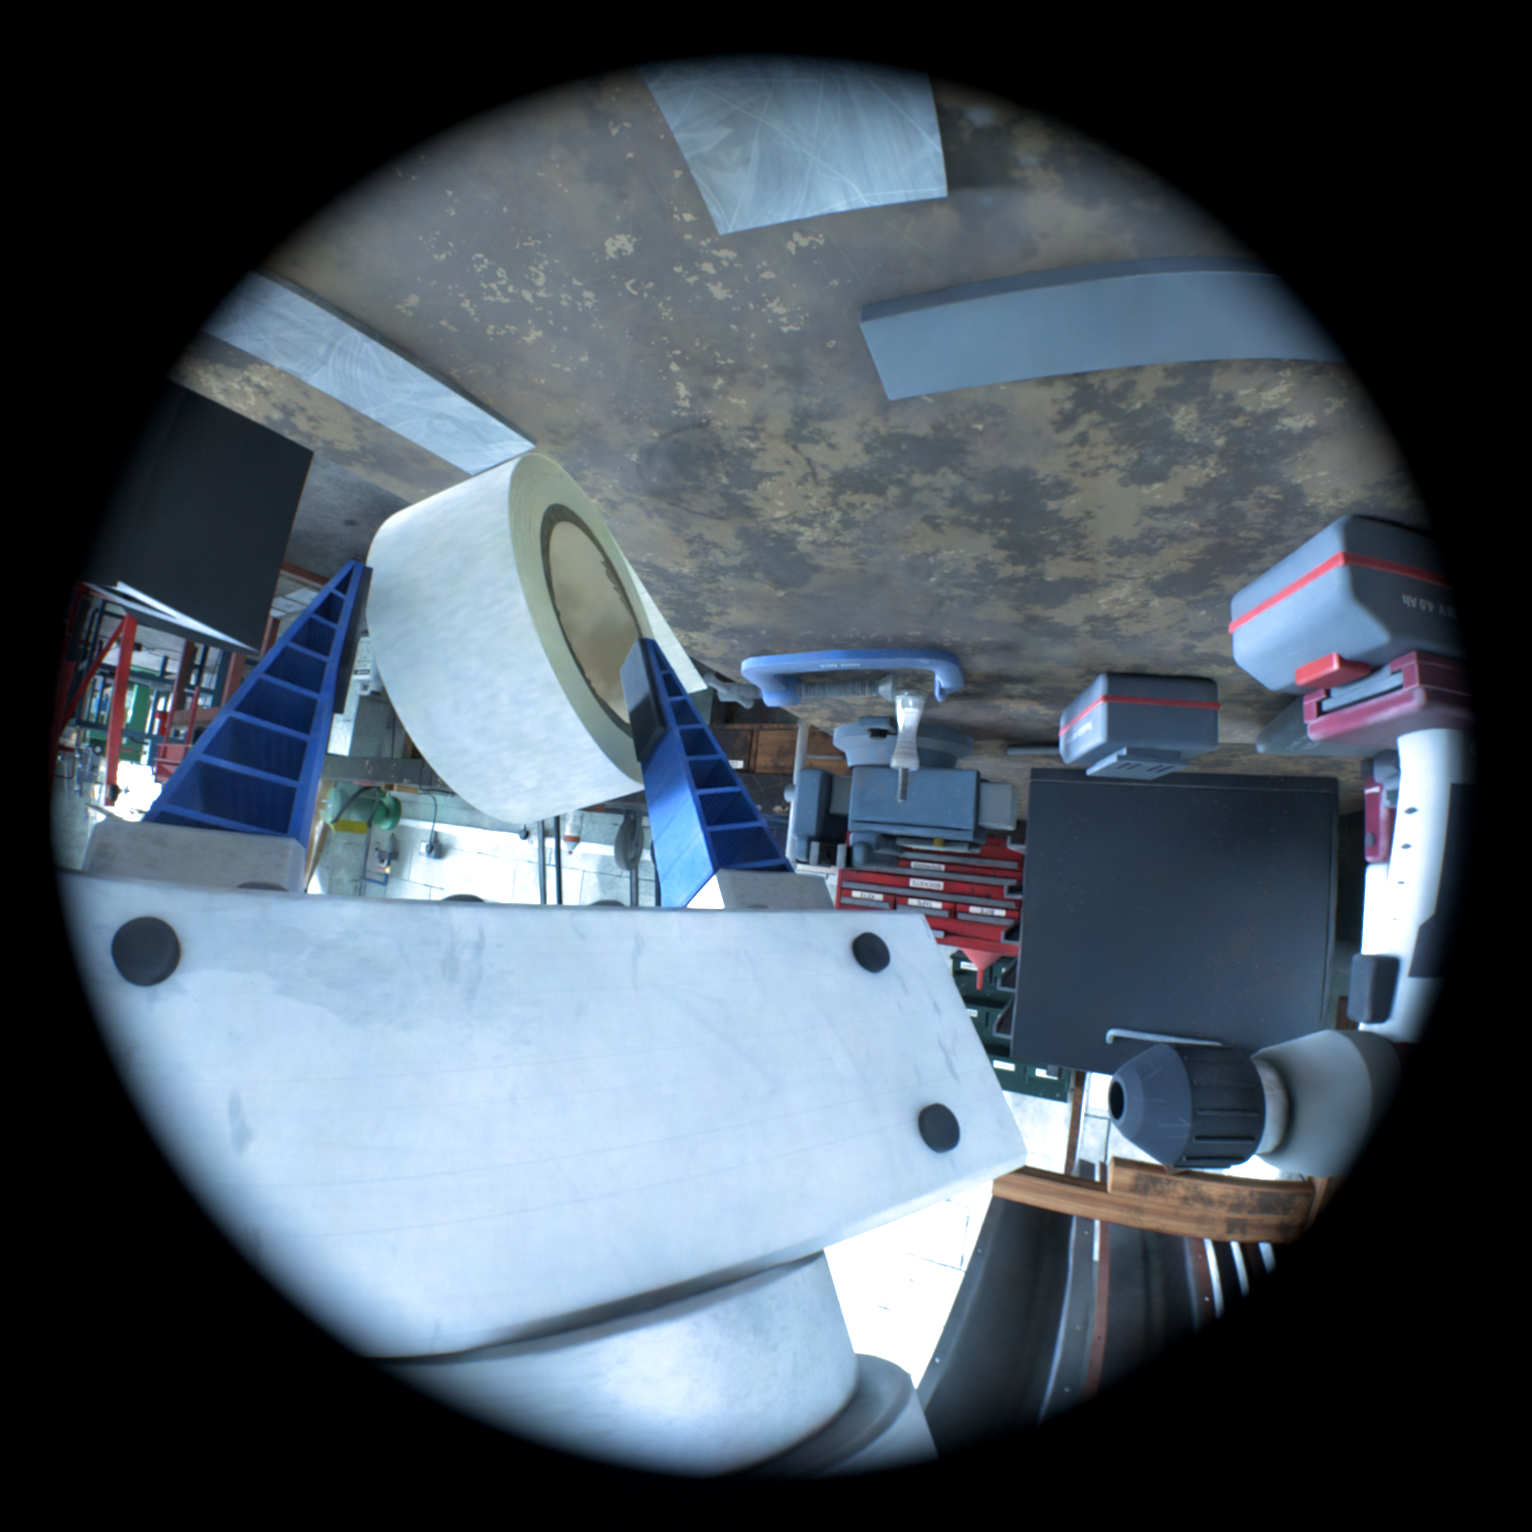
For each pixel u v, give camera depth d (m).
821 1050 0.077
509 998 0.061
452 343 0.167
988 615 0.330
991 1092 0.087
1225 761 0.618
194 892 0.051
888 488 0.225
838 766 1.637
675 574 0.321
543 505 0.145
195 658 4.400
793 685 0.471
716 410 0.192
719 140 0.103
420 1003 0.056
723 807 0.136
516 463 0.136
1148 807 0.716
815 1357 0.052
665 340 0.163
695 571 0.314
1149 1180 0.809
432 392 0.185
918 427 0.189
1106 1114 1.559
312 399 0.192
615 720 0.153
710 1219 0.057
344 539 2.352
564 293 0.148
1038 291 0.126
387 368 0.174
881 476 0.218
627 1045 0.064
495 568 0.122
